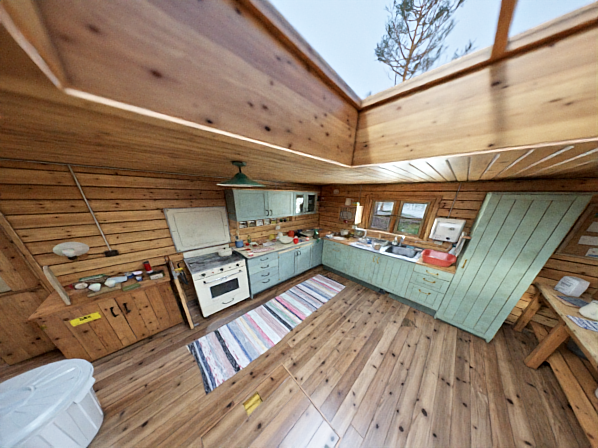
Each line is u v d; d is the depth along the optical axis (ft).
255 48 1.571
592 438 2.793
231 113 1.587
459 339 5.302
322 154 2.650
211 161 3.266
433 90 2.236
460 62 1.954
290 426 3.230
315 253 9.461
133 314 4.528
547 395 3.839
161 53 1.174
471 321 5.335
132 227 5.022
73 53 0.945
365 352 4.791
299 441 3.037
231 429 3.171
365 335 5.375
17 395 2.520
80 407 2.775
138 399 3.595
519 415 3.472
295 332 5.429
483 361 4.608
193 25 1.244
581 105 1.549
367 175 4.962
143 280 4.838
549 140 1.710
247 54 1.540
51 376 2.757
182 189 5.666
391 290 7.069
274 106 1.866
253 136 1.797
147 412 3.388
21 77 0.859
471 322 5.341
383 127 2.775
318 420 3.325
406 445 3.018
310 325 5.734
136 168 4.543
